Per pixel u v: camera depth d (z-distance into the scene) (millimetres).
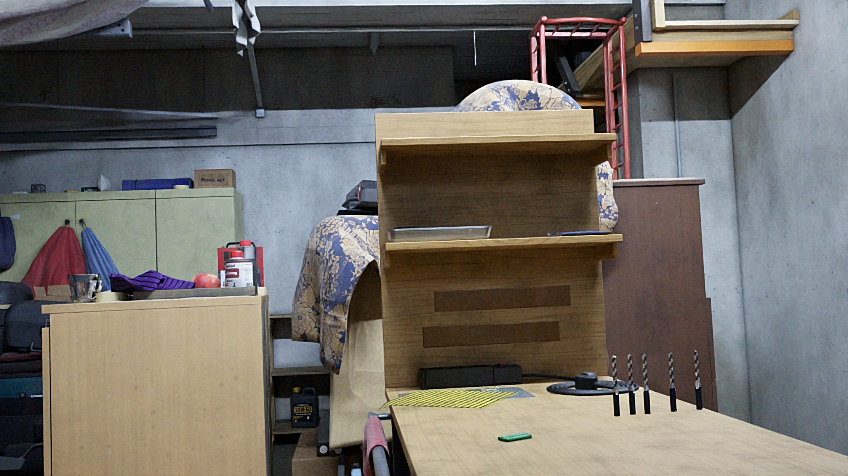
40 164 5764
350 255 2402
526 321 1841
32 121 5744
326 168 5963
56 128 5757
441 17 4469
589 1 4347
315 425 5531
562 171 1872
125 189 5565
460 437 1181
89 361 2226
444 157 1847
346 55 5999
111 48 5795
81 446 2207
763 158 4089
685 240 2939
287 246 5898
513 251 1849
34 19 3253
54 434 2196
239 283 2488
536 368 1836
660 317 2911
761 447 1027
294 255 5898
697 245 2942
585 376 1602
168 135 5754
